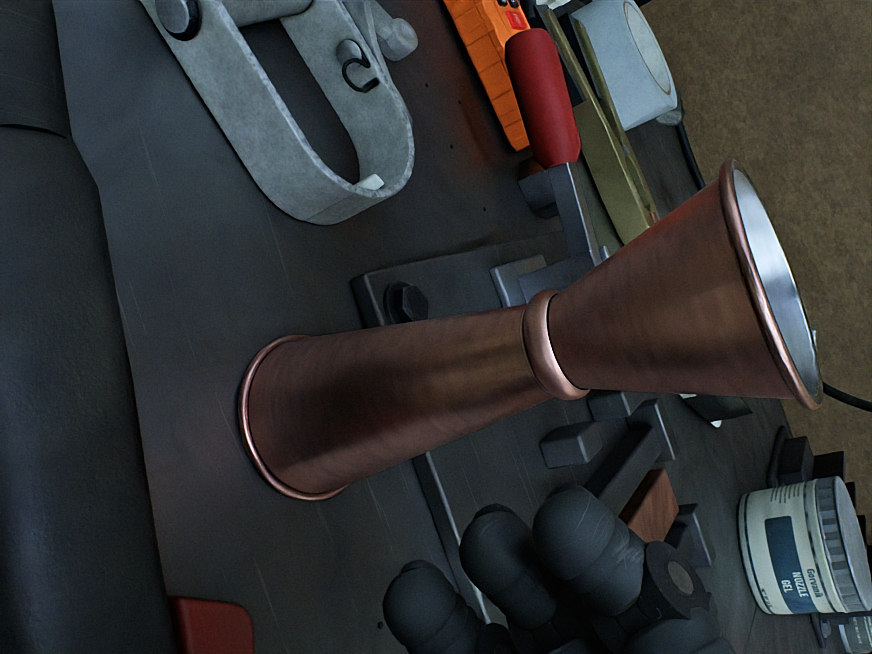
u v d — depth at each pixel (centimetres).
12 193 10.5
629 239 42.4
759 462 54.7
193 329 15.8
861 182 66.6
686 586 9.7
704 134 75.2
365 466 15.2
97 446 10.3
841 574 38.8
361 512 18.1
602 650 10.3
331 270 20.4
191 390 15.2
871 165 65.8
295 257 19.3
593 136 41.8
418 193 25.7
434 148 27.9
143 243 15.4
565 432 25.1
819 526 40.3
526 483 23.7
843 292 69.0
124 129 16.0
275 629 14.8
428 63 30.0
